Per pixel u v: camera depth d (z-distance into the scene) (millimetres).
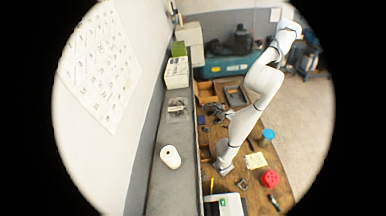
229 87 1442
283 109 2203
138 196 342
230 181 804
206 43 2627
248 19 2288
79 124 201
